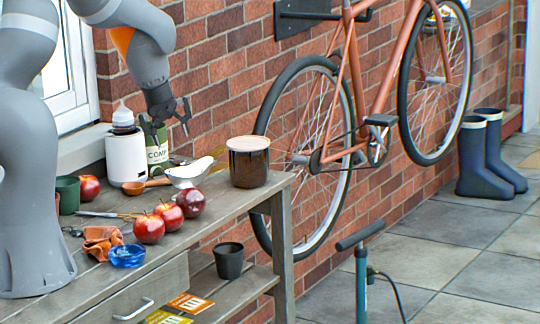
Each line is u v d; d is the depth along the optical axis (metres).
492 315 4.031
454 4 4.282
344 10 3.606
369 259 4.584
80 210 2.957
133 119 3.051
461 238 4.700
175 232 2.750
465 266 4.448
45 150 2.391
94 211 2.940
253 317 4.063
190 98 3.522
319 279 4.433
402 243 4.706
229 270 3.143
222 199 2.937
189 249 3.395
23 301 2.454
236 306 2.998
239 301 3.025
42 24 2.421
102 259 2.620
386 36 4.560
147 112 2.870
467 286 4.268
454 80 5.203
